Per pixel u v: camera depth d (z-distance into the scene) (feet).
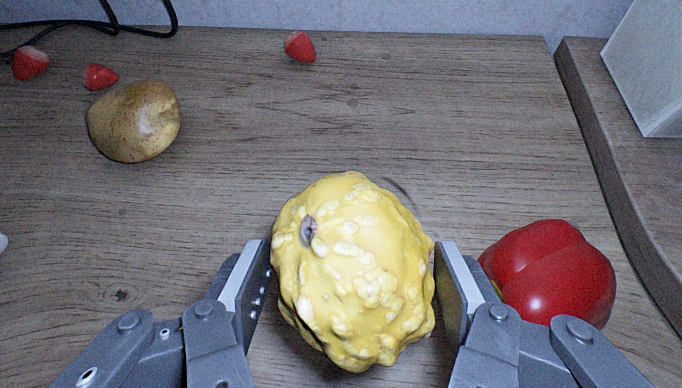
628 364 0.273
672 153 1.098
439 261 0.432
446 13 1.419
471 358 0.248
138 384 0.286
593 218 0.979
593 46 1.408
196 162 1.129
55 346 0.834
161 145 1.070
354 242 0.380
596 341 0.284
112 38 1.511
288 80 1.336
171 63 1.407
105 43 1.492
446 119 1.207
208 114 1.246
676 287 0.898
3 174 1.113
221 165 1.120
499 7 1.381
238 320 0.343
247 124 1.215
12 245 0.977
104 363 0.267
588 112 1.257
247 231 0.990
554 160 1.100
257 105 1.265
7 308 0.891
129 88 1.069
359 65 1.376
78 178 1.098
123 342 0.281
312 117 1.225
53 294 0.895
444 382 0.761
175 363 0.294
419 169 1.094
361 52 1.420
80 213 1.025
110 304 0.873
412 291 0.387
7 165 1.133
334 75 1.346
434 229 0.981
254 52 1.435
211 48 1.455
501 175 1.075
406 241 0.413
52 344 0.837
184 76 1.362
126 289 0.894
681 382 0.790
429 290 0.438
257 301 0.400
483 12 1.404
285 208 0.462
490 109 1.229
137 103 1.040
